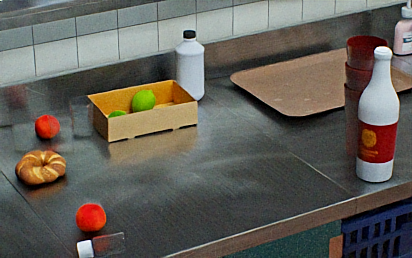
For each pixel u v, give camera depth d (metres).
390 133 2.089
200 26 2.608
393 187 2.125
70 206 2.056
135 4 2.420
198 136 2.339
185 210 2.039
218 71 2.640
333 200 2.072
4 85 2.356
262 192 2.103
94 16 2.446
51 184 2.138
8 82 2.372
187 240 1.938
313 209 2.040
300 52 2.752
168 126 2.362
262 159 2.235
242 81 2.615
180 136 2.339
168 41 2.577
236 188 2.119
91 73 2.454
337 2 2.803
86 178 2.161
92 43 2.471
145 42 2.544
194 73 2.464
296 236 2.092
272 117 2.428
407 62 2.736
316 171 2.184
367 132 2.090
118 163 2.222
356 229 2.248
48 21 2.324
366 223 2.256
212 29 2.630
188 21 2.584
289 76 2.643
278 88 2.574
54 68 2.445
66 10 2.336
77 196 2.092
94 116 2.373
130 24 2.504
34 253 1.900
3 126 2.392
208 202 2.067
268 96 2.530
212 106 2.487
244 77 2.627
